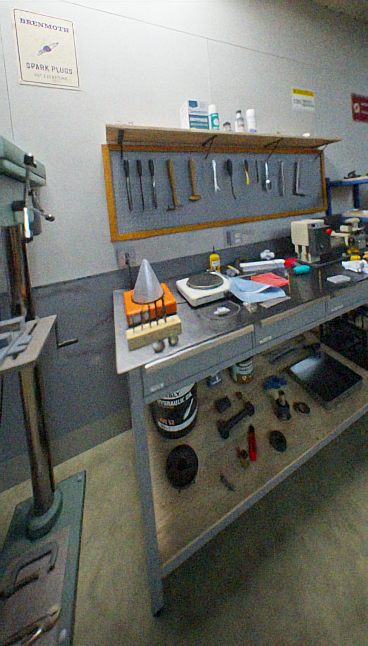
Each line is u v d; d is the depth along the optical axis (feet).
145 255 4.228
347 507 2.852
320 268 4.165
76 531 2.763
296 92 5.896
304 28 6.033
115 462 3.595
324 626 2.087
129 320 2.685
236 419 3.548
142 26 4.204
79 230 3.761
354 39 6.969
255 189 5.233
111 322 3.974
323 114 6.357
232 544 2.632
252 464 3.012
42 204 3.541
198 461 3.103
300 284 3.519
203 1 4.746
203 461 3.098
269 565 2.459
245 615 2.177
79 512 2.936
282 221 5.697
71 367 3.711
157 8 4.325
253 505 2.949
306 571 2.398
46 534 2.761
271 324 2.844
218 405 3.827
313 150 6.011
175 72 4.481
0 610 2.241
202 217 4.648
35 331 2.468
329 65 6.467
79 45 3.761
